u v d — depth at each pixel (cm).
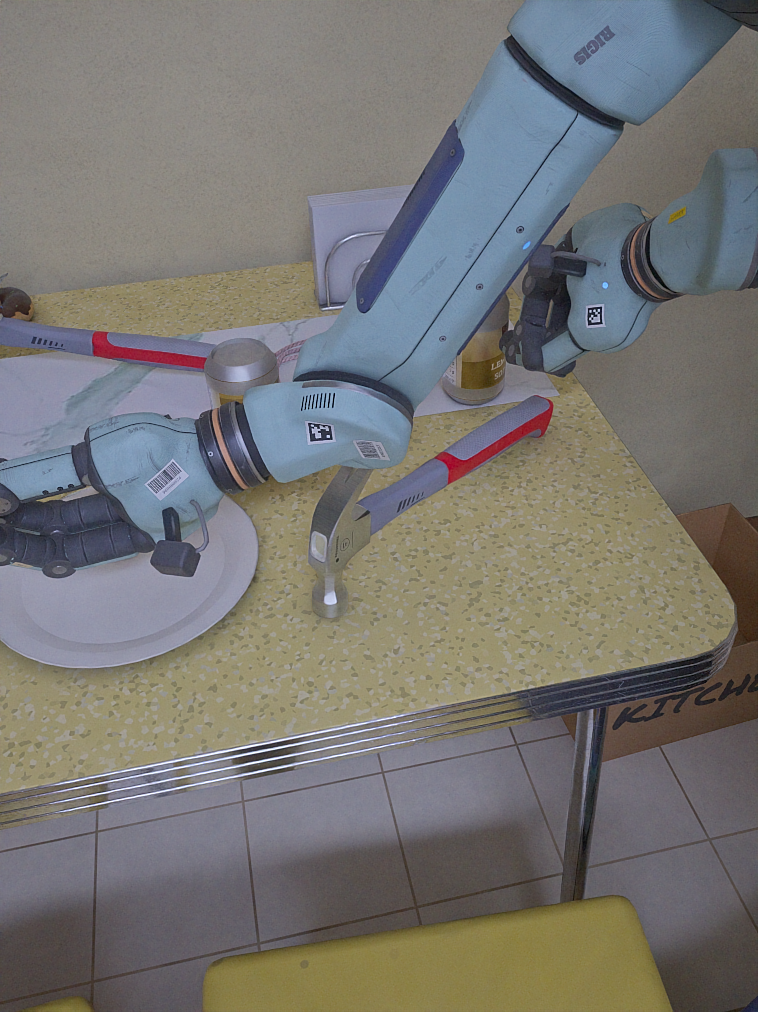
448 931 80.2
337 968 78.0
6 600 73.0
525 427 84.6
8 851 137.6
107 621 71.6
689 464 165.2
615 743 143.7
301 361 58.8
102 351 95.5
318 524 67.6
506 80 43.8
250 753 63.4
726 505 160.9
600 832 137.2
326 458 59.2
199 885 132.6
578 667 67.3
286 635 70.6
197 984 122.0
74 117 106.1
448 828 138.4
